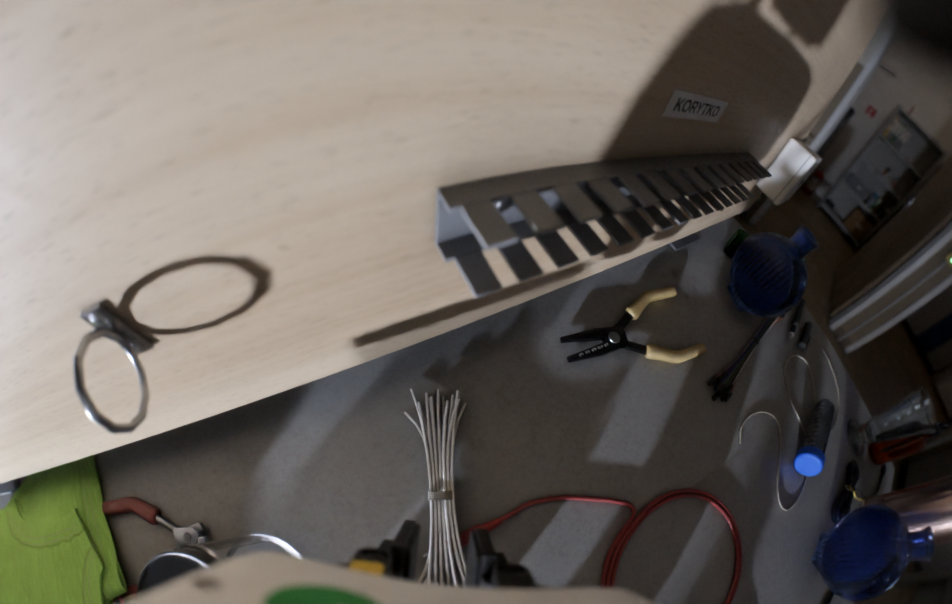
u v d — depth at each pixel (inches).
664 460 8.73
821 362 12.24
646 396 9.97
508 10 2.60
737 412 9.99
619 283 12.63
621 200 4.94
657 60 3.93
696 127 6.01
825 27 4.26
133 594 2.96
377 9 2.09
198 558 2.97
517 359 10.12
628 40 3.45
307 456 7.33
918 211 39.09
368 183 3.72
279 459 7.08
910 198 65.59
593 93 4.10
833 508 7.40
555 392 9.66
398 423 8.41
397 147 3.51
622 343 10.70
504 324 10.76
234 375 5.23
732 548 6.93
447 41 2.67
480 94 3.41
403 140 3.47
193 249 2.90
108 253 2.09
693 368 10.87
